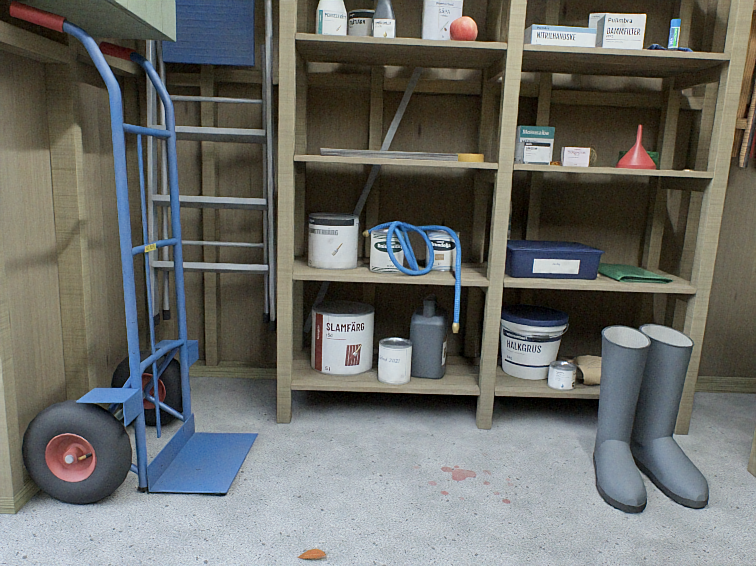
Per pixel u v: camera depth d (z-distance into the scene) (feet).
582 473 5.622
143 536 4.434
